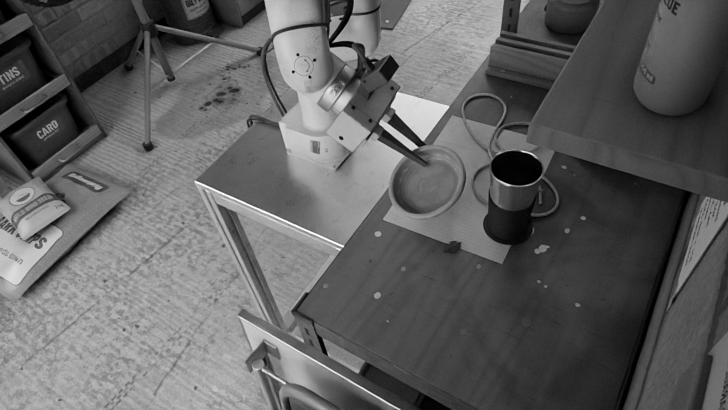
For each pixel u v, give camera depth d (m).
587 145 0.333
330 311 0.793
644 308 0.742
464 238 0.854
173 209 2.220
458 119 1.046
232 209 1.108
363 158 1.096
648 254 0.798
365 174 1.065
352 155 1.106
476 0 3.062
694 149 0.316
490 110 1.054
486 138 1.001
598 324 0.733
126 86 2.872
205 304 1.891
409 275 0.820
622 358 0.699
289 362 0.933
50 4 1.875
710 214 0.587
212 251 2.048
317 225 0.991
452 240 0.854
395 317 0.775
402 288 0.806
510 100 1.068
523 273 0.800
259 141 1.168
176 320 1.860
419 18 3.002
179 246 2.083
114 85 2.891
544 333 0.733
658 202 0.860
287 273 1.941
